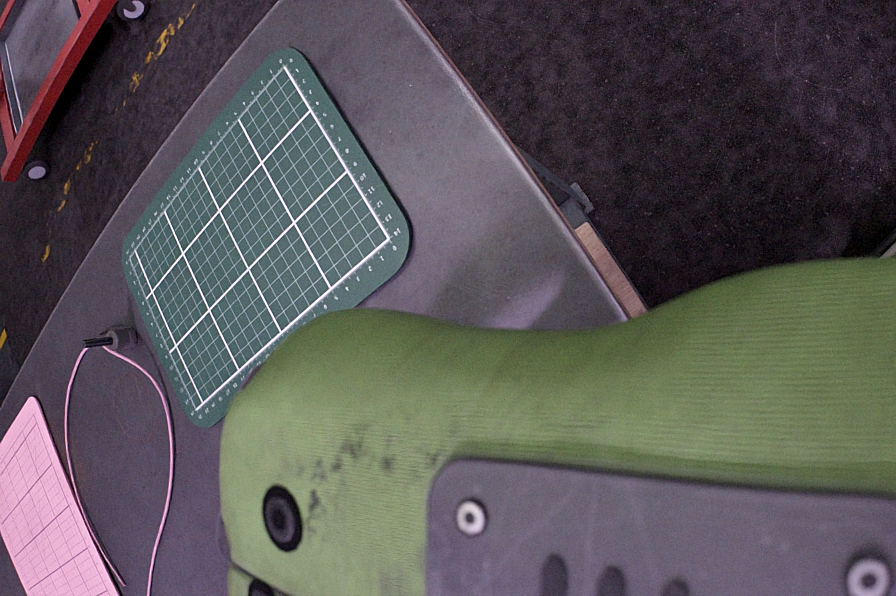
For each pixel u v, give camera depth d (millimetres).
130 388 425
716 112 950
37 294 2067
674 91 980
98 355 445
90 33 1546
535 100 1102
